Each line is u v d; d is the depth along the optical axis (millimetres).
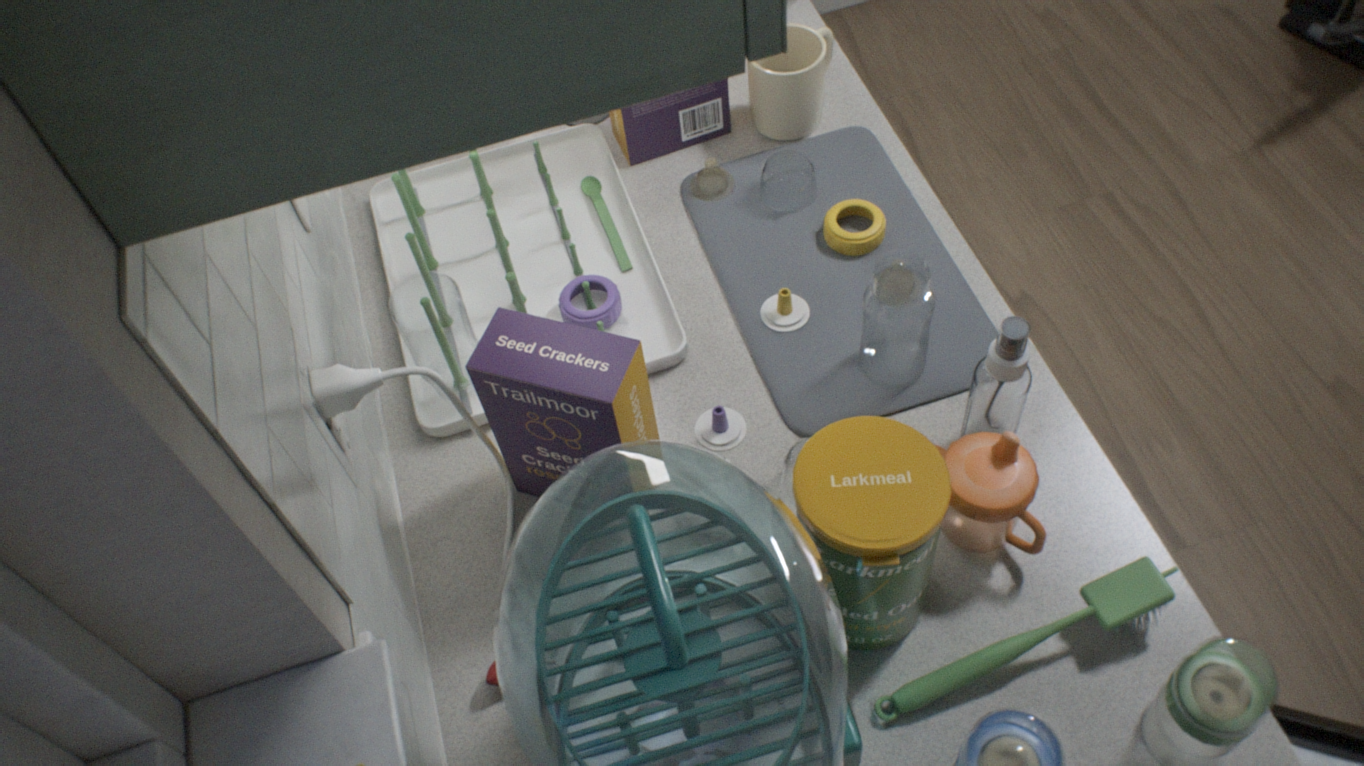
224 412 573
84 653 567
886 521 730
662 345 1053
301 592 626
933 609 881
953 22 2696
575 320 1053
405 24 458
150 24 424
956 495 847
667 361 1030
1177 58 2551
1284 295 2137
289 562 621
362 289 1137
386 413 1043
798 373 1017
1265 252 2202
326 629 657
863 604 793
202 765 646
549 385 808
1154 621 843
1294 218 2245
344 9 444
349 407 798
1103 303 2166
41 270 414
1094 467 941
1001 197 2352
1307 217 2244
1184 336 2103
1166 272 2195
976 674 825
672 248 1131
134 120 454
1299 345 2068
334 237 1104
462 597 925
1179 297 2157
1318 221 2235
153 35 428
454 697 875
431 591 931
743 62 526
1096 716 821
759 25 515
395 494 985
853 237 1079
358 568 765
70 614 567
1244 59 2529
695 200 1159
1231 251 2211
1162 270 2199
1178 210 2285
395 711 656
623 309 1084
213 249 648
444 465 1003
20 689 542
